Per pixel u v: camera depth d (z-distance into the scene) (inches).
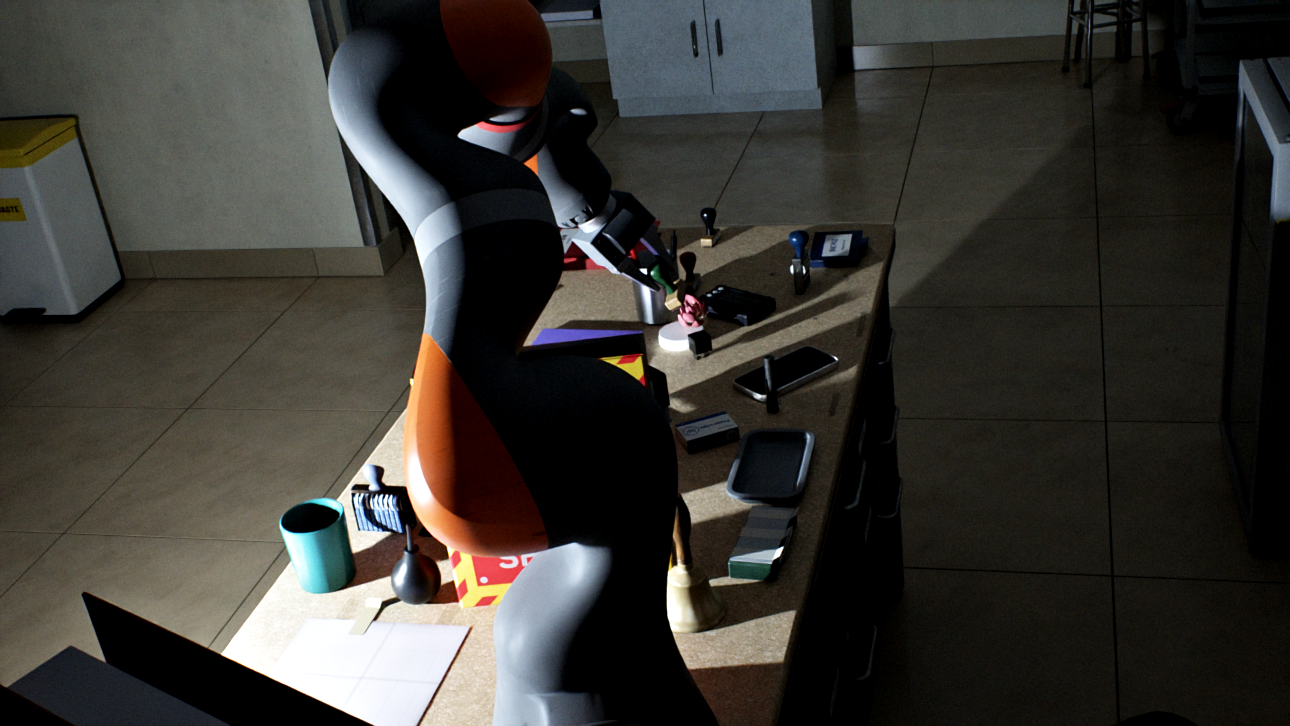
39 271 183.31
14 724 22.12
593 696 54.19
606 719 53.04
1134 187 182.33
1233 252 122.18
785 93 223.57
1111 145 195.53
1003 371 146.24
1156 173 185.34
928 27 232.13
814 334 90.64
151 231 192.92
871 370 99.96
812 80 219.20
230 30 176.40
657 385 81.84
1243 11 189.96
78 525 142.29
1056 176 188.52
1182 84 197.24
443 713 63.70
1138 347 147.10
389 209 189.05
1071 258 166.88
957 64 233.45
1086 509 124.02
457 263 53.66
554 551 56.15
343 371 164.62
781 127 218.09
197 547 136.14
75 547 138.81
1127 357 145.62
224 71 179.20
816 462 77.73
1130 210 176.43
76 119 187.55
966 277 165.94
